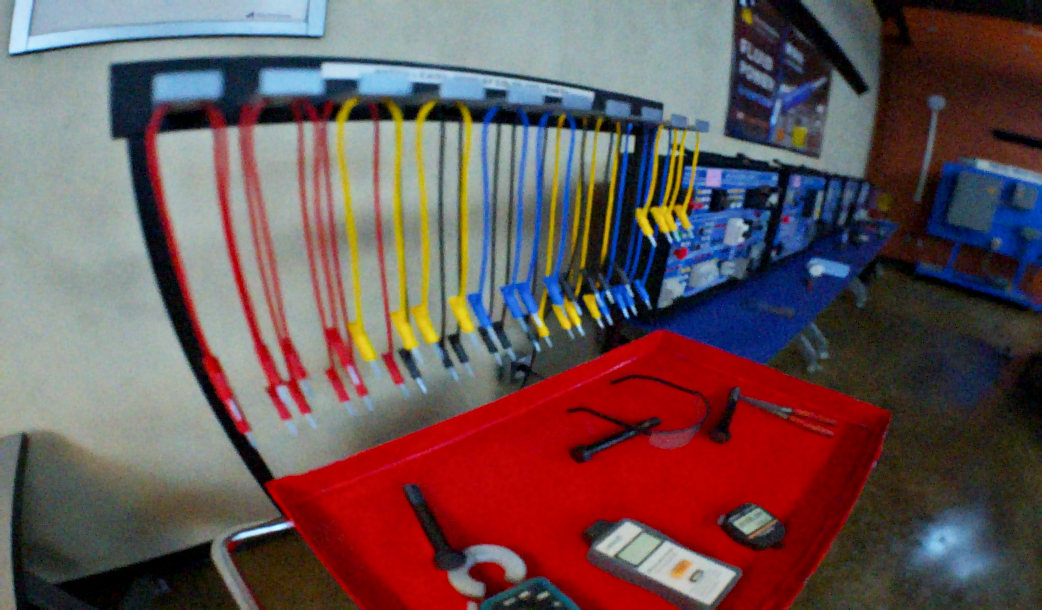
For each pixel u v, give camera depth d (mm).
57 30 312
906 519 1016
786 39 1727
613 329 721
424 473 493
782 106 1934
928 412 1621
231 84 235
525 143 347
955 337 2483
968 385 1826
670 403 658
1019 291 3331
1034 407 1517
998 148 3122
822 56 2097
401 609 299
